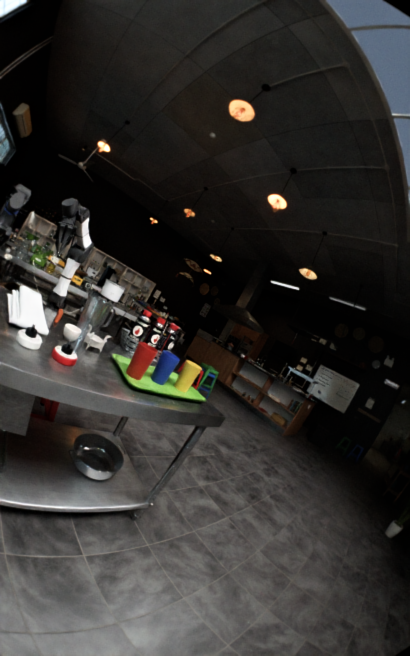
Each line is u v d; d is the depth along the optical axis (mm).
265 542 990
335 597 426
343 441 4601
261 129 1968
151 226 7172
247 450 2469
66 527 604
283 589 568
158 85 1699
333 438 4938
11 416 377
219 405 3793
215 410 844
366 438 4246
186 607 412
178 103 1997
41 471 662
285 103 1384
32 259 1757
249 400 4818
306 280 5686
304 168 2251
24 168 3869
